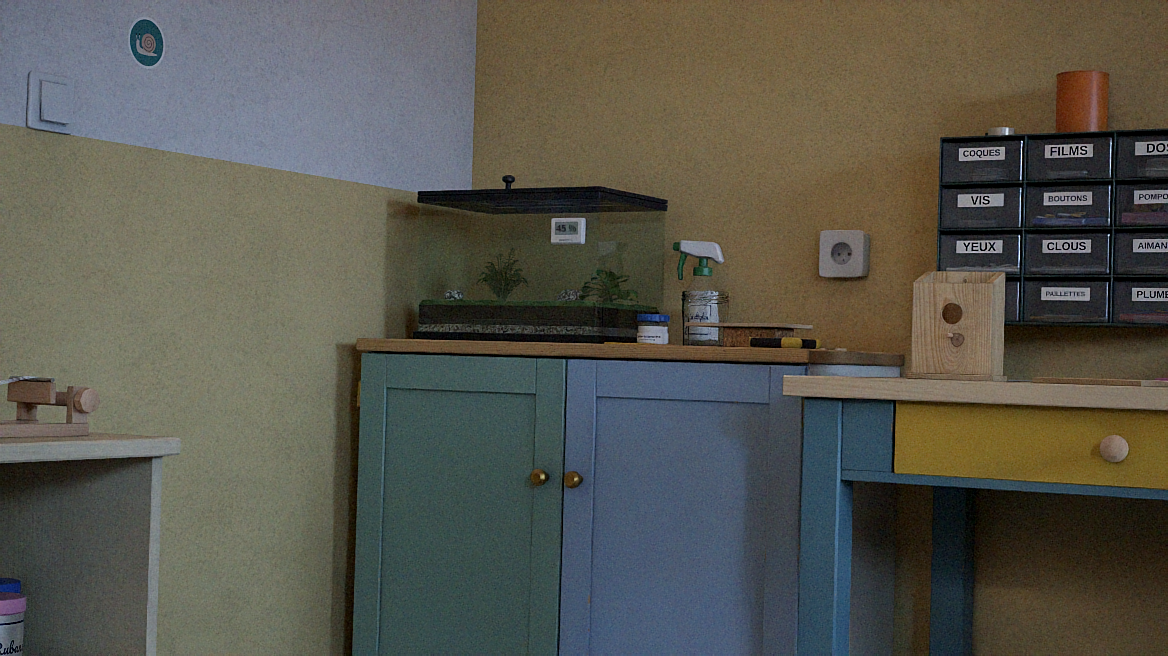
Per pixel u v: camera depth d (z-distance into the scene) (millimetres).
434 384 2989
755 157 3165
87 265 2596
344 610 3140
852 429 2384
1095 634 2836
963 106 2975
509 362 2915
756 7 3174
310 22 3033
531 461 2895
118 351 2653
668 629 2758
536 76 3403
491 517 2930
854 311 3061
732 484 2711
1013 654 2902
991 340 2412
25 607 2130
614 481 2815
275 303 2964
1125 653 2811
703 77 3222
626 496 2804
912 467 2338
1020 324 2798
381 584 3039
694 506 2743
